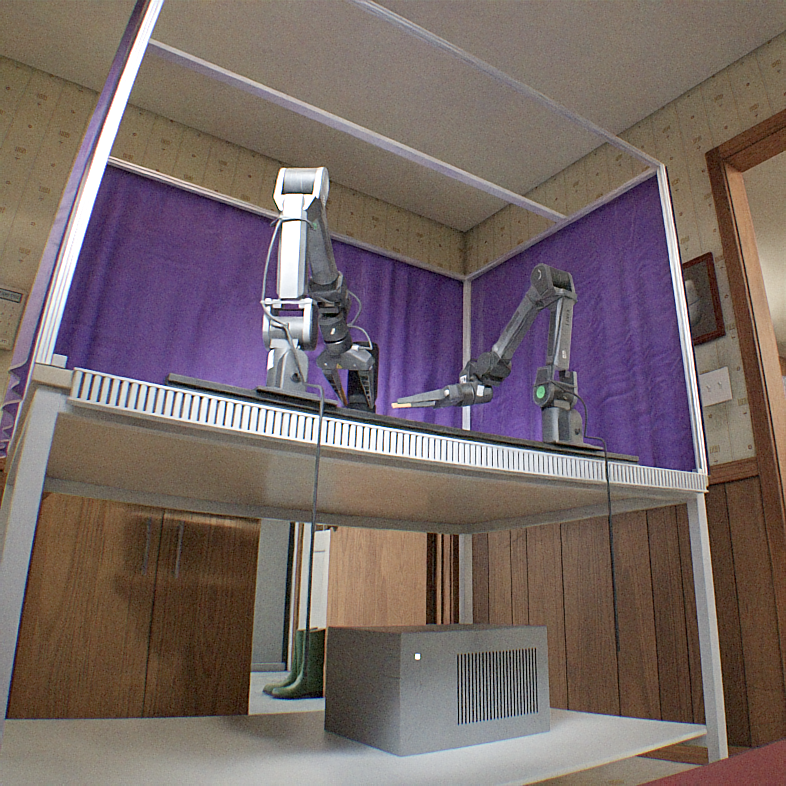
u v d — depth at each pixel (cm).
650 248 205.3
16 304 208.6
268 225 227.4
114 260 187.8
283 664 441.7
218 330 202.9
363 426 106.1
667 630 209.9
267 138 292.9
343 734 140.5
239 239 217.8
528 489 157.3
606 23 239.1
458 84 267.1
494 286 263.9
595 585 238.1
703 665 145.7
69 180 96.9
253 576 194.3
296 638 351.8
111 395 82.5
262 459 122.1
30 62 238.5
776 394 212.1
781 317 499.4
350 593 336.4
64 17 220.4
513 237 337.5
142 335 185.8
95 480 152.4
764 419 205.2
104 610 163.0
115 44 235.0
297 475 137.5
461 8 231.4
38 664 147.3
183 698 167.2
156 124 271.3
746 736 177.8
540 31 242.3
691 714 193.3
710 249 242.2
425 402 167.8
